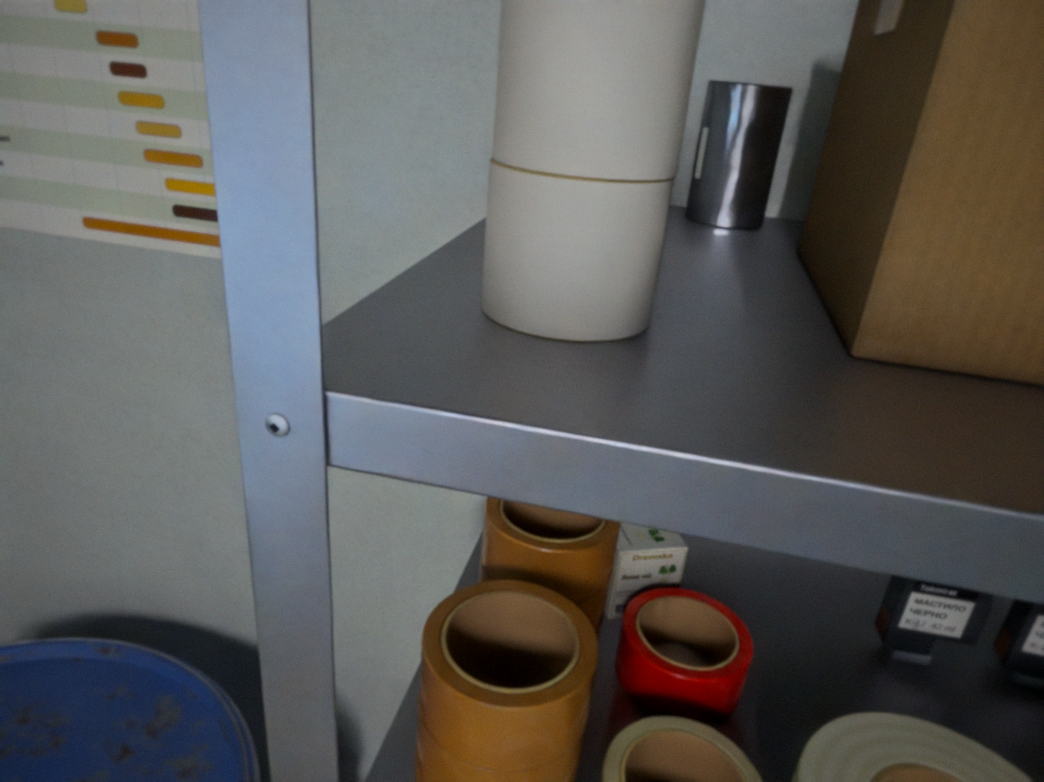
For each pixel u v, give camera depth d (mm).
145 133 787
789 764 526
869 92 381
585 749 523
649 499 242
